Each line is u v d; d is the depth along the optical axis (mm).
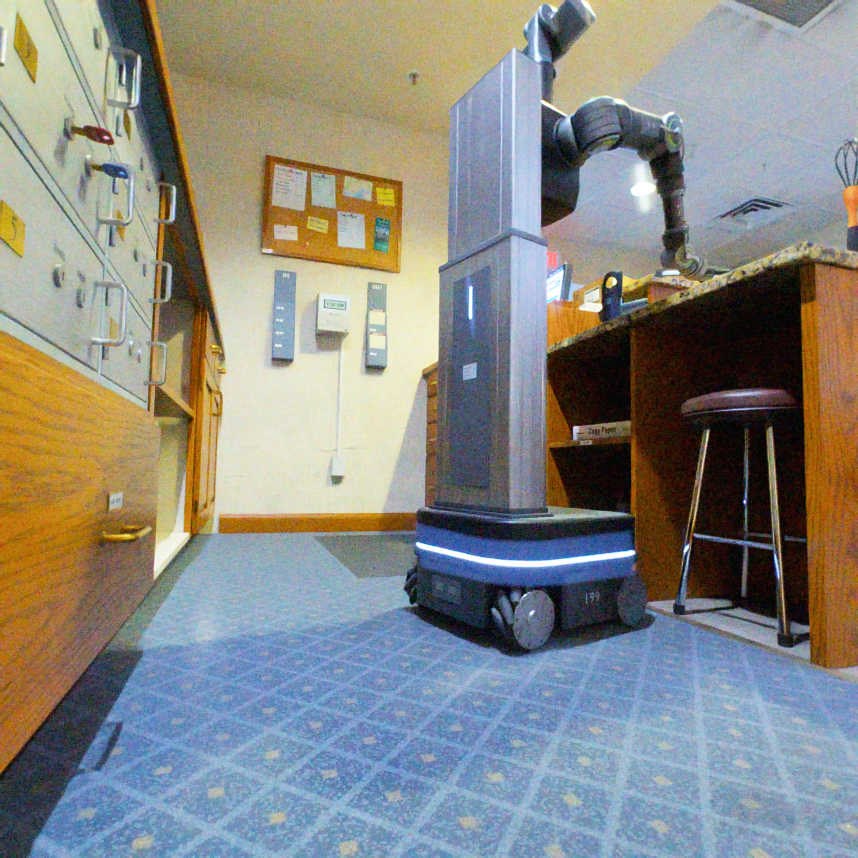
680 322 1334
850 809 519
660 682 830
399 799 522
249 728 658
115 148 658
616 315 1529
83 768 564
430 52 2476
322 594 1375
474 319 1127
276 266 2745
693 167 4016
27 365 372
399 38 2398
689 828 487
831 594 908
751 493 1315
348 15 2281
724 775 574
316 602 1291
